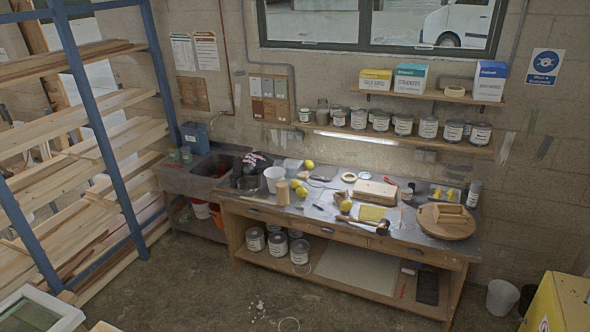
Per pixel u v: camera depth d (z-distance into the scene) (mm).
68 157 2670
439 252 1907
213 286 2827
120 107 2695
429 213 2098
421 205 2244
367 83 2156
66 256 2880
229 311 2611
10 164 4561
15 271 2170
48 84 4101
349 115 2379
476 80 1919
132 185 3027
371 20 2185
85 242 3027
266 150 2967
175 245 3273
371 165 2619
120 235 3143
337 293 2721
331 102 2502
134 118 3339
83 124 2438
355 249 2826
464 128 2085
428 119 2050
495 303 2426
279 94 2611
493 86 1870
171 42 2821
